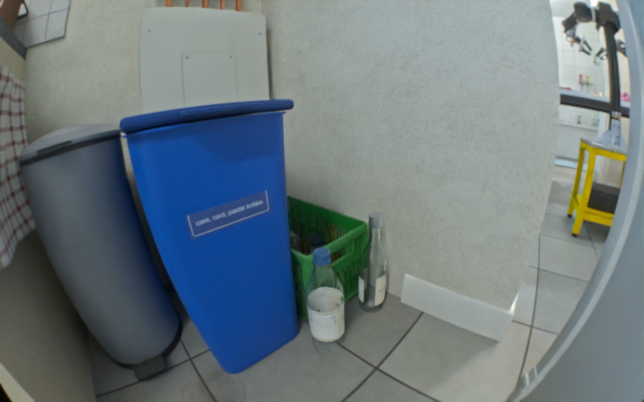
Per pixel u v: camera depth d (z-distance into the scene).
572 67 2.260
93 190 0.325
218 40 0.652
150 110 0.560
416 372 0.433
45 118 0.370
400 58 0.509
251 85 0.778
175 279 0.332
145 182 0.274
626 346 0.076
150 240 0.698
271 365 0.478
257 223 0.417
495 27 0.339
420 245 0.602
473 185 0.469
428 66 0.469
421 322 0.582
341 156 0.722
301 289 0.593
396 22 0.484
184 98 0.624
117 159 0.396
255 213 0.407
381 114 0.590
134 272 0.413
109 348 0.352
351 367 0.471
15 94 0.197
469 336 0.499
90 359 0.351
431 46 0.449
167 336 0.473
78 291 0.300
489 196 0.448
